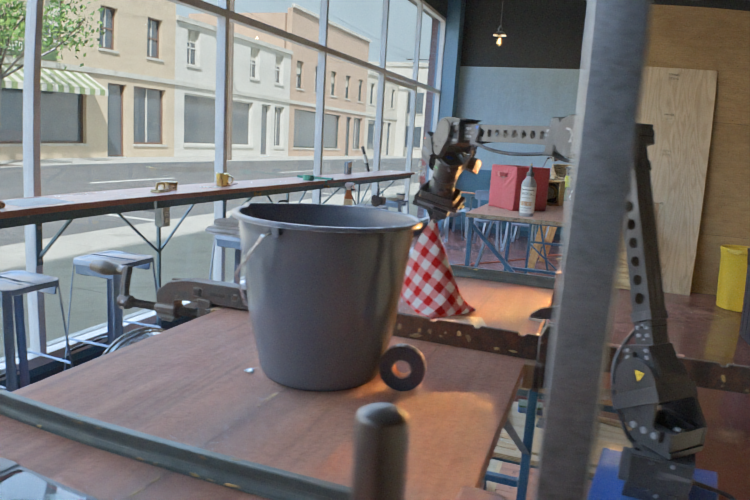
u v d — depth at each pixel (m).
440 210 1.439
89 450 0.759
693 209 6.688
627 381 0.883
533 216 3.745
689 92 6.603
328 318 0.926
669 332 5.289
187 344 1.161
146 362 1.060
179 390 0.957
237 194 4.370
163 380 0.990
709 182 6.700
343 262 0.903
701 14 6.470
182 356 1.099
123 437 0.745
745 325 5.180
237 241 4.124
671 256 6.799
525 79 10.098
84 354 3.618
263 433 0.838
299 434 0.842
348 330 0.941
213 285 1.402
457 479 0.755
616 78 0.327
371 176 6.693
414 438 0.851
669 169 6.735
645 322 0.885
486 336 1.220
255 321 0.984
